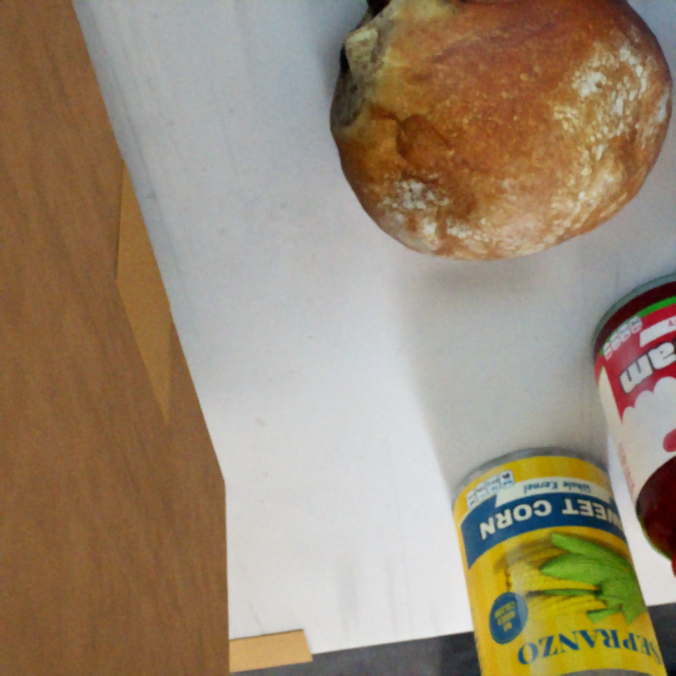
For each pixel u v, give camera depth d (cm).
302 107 37.9
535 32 31.5
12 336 21.0
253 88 37.2
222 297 43.8
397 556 57.7
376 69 32.7
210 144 38.6
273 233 41.7
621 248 43.7
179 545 34.1
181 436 37.0
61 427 23.4
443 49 31.7
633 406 42.8
